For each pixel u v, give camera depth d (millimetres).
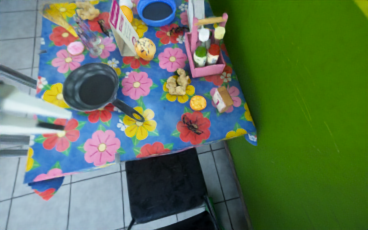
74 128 491
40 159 459
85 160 459
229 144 1087
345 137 316
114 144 475
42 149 469
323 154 370
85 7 630
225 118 507
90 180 1113
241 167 937
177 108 517
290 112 442
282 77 445
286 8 390
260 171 700
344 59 291
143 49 516
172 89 510
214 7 845
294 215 531
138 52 520
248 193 910
